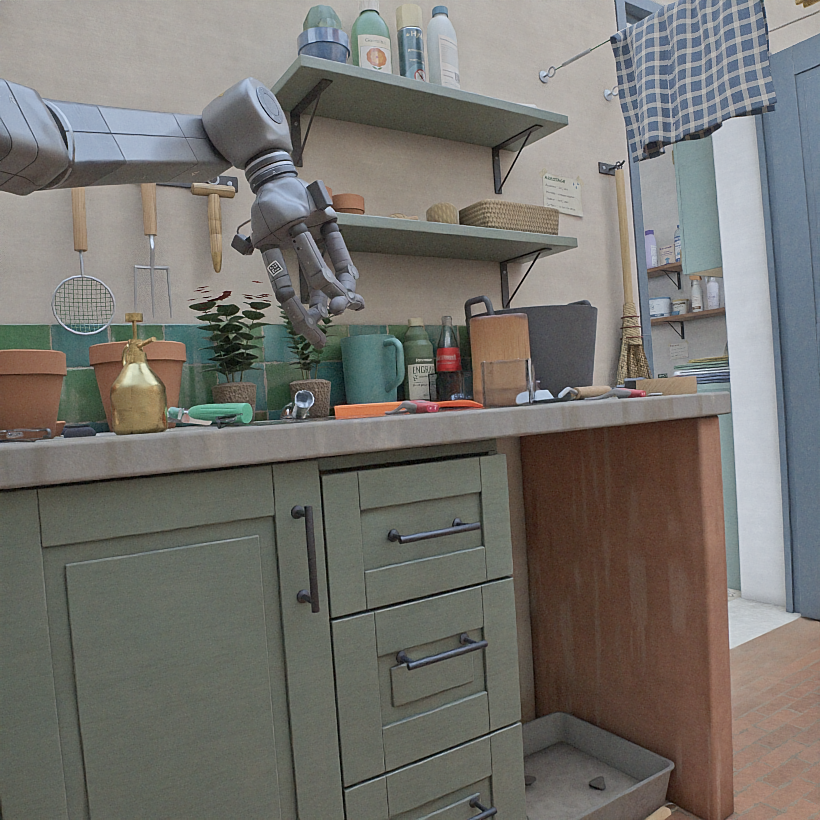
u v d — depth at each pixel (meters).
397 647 0.954
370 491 0.938
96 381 1.239
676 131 1.521
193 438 0.788
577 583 1.627
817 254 2.365
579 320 1.439
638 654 1.478
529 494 1.756
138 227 1.293
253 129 0.778
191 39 1.354
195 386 1.335
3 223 1.170
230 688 0.830
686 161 2.998
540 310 1.412
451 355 1.552
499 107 1.518
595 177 1.964
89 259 1.245
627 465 1.479
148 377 0.862
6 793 0.694
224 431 0.809
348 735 0.909
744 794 1.426
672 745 1.410
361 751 0.919
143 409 0.850
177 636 0.798
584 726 1.596
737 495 2.778
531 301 1.817
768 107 1.356
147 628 0.781
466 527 0.971
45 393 0.880
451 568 1.006
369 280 1.558
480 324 1.325
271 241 0.784
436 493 0.996
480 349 1.326
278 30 1.455
